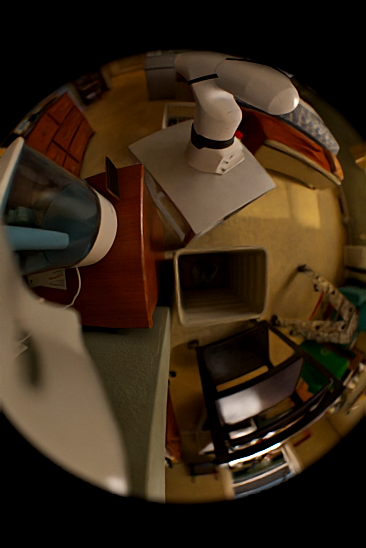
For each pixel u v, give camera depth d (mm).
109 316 327
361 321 732
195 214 390
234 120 154
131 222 295
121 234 298
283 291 1184
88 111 642
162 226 892
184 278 1105
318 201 1048
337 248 1160
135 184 280
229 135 209
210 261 1094
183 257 1079
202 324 578
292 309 1228
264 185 381
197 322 591
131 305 325
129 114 778
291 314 1237
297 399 553
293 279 1172
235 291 924
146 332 375
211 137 220
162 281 769
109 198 281
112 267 308
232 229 1071
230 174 372
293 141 470
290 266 1149
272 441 182
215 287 1129
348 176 655
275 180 1006
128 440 78
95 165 897
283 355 1335
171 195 377
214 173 369
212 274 1004
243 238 1086
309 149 468
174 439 834
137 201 288
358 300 685
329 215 1081
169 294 769
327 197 1039
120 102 687
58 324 54
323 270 1188
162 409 183
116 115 759
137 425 107
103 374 198
